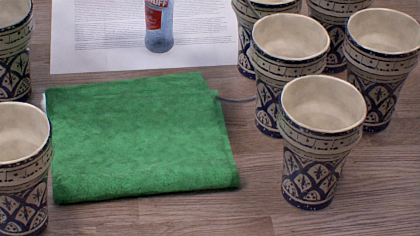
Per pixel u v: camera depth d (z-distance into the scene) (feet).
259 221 2.802
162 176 2.862
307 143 2.572
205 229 2.773
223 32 3.662
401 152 3.069
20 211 2.608
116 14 3.769
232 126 3.177
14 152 2.714
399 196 2.895
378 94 2.998
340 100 2.747
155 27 3.444
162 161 2.946
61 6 3.818
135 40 3.612
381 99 3.018
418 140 3.121
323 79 2.733
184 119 3.130
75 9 3.799
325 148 2.566
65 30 3.669
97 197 2.839
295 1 3.096
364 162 3.027
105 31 3.664
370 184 2.940
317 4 3.194
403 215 2.826
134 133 3.067
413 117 3.223
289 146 2.662
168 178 2.859
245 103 3.285
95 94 3.263
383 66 2.872
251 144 3.099
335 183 2.782
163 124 3.107
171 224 2.790
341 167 2.722
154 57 3.517
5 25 3.228
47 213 2.762
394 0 3.873
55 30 3.668
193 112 3.161
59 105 3.163
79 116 3.140
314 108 2.799
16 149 2.708
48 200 2.872
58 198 2.825
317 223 2.796
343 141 2.559
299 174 2.726
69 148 2.996
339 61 3.385
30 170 2.465
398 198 2.888
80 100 3.213
